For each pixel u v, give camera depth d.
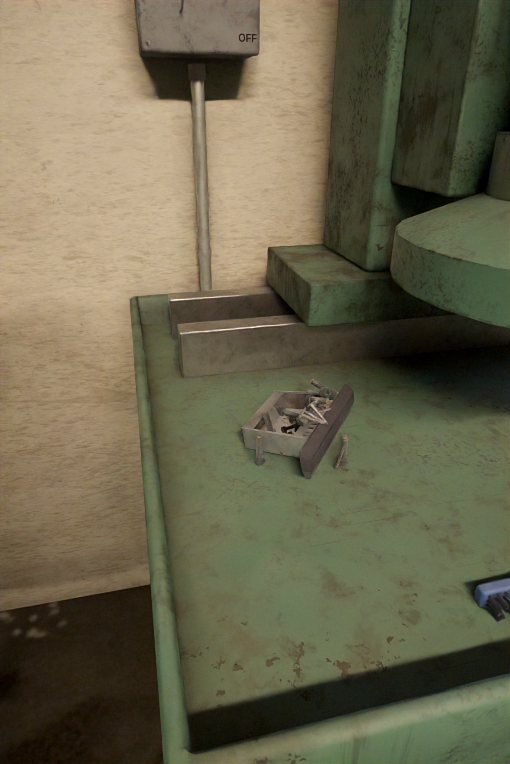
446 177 0.603
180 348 0.783
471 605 0.428
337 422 0.636
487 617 0.418
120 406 1.129
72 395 1.092
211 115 0.913
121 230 0.965
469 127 0.575
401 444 0.638
